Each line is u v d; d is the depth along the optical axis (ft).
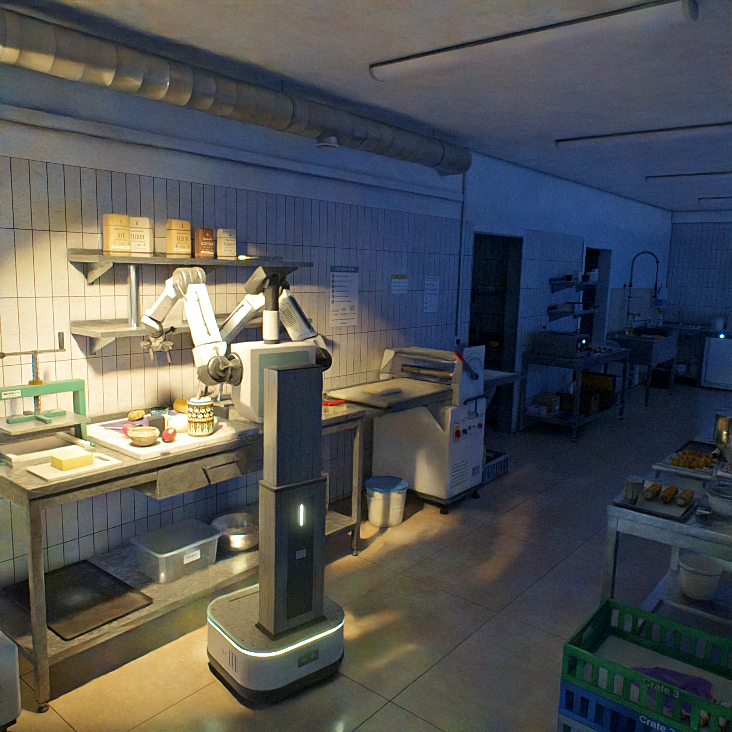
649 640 7.528
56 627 8.709
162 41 10.043
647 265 32.375
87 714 8.120
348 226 14.869
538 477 17.952
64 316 10.054
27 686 8.615
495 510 15.399
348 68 11.142
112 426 10.176
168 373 11.623
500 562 12.672
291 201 13.423
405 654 9.573
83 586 9.815
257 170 12.648
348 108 13.986
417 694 8.684
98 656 9.308
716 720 5.940
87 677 8.835
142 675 8.912
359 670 9.162
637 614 7.584
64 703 8.308
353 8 8.534
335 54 10.421
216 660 8.803
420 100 13.138
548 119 14.459
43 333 9.837
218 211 12.045
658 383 32.555
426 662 9.394
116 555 10.900
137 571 10.363
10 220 9.290
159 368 11.468
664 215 33.590
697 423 25.069
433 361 16.809
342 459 15.689
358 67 11.070
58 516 10.357
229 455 9.959
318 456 8.506
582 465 19.186
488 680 9.024
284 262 12.192
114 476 8.469
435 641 9.928
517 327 22.074
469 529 14.232
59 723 7.949
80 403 9.360
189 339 11.883
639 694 6.374
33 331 9.719
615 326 29.749
